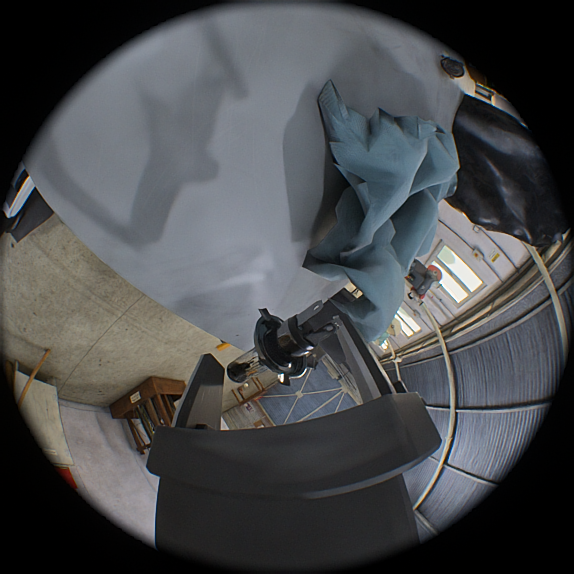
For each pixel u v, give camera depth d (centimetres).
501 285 122.7
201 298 14.9
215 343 177.3
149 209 7.4
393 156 7.5
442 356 241.9
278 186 11.5
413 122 6.1
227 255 13.5
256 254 15.3
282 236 15.6
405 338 439.5
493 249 121.6
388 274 15.0
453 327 245.0
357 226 13.5
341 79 6.1
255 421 613.6
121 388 123.4
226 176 8.9
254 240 14.0
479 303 173.7
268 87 5.6
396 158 7.6
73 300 51.0
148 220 7.8
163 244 9.4
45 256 27.8
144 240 8.4
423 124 5.8
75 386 71.5
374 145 7.7
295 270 20.9
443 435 167.9
